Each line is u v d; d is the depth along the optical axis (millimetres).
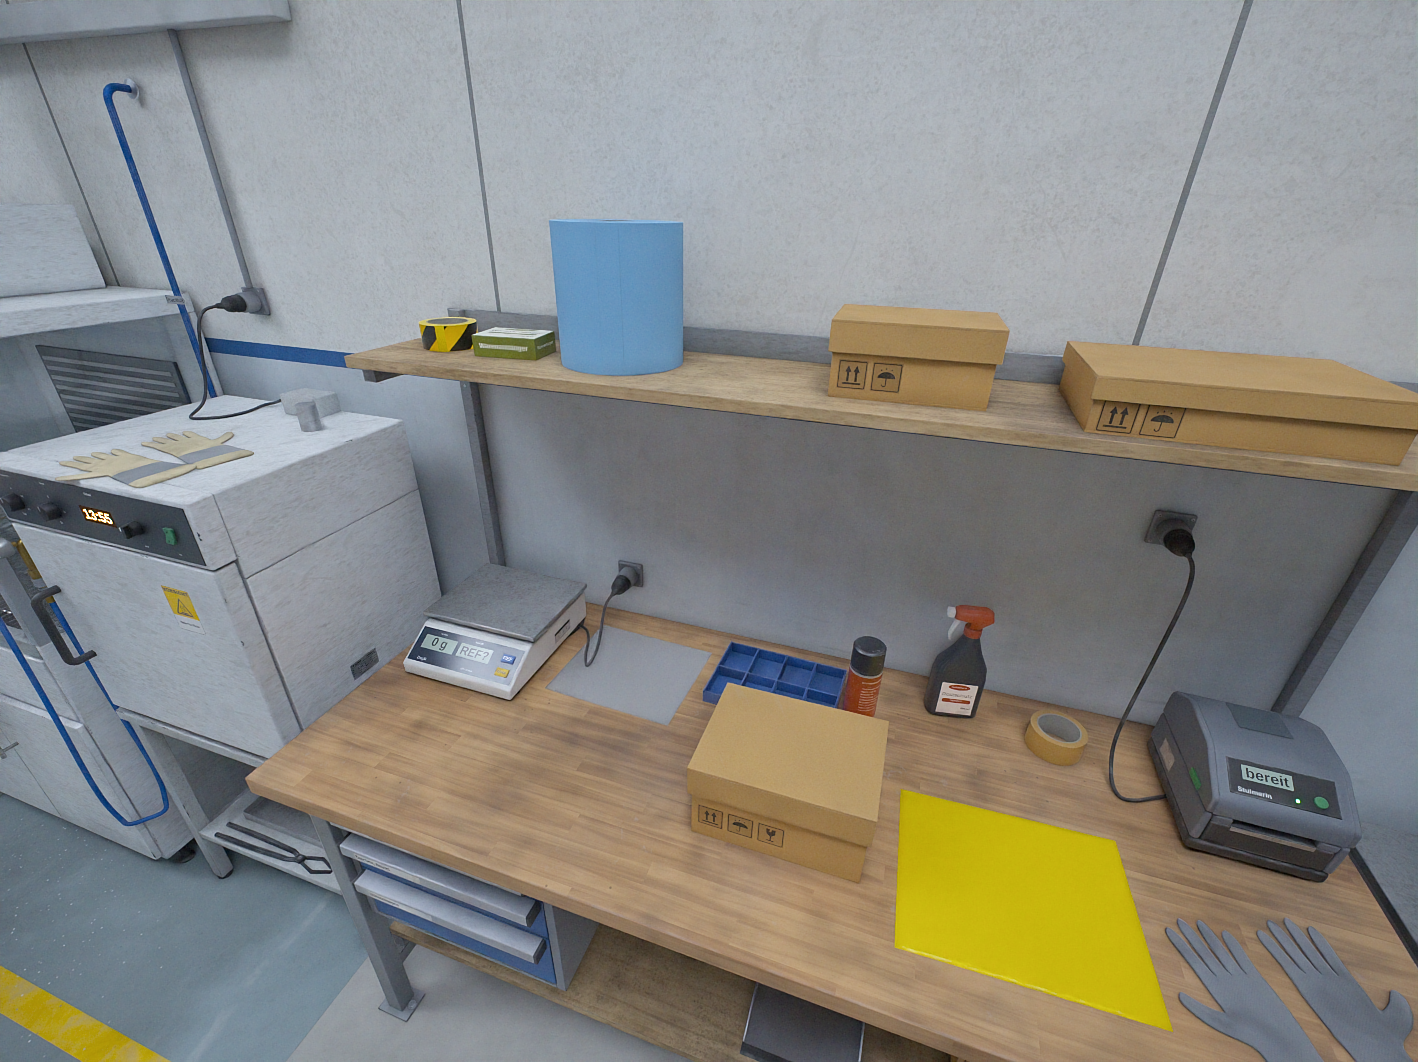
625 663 1489
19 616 1463
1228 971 903
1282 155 897
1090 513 1195
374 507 1509
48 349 1927
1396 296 923
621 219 1174
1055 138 969
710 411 1354
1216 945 933
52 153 1632
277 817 1857
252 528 1231
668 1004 1428
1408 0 798
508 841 1070
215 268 1626
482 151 1266
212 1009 1613
